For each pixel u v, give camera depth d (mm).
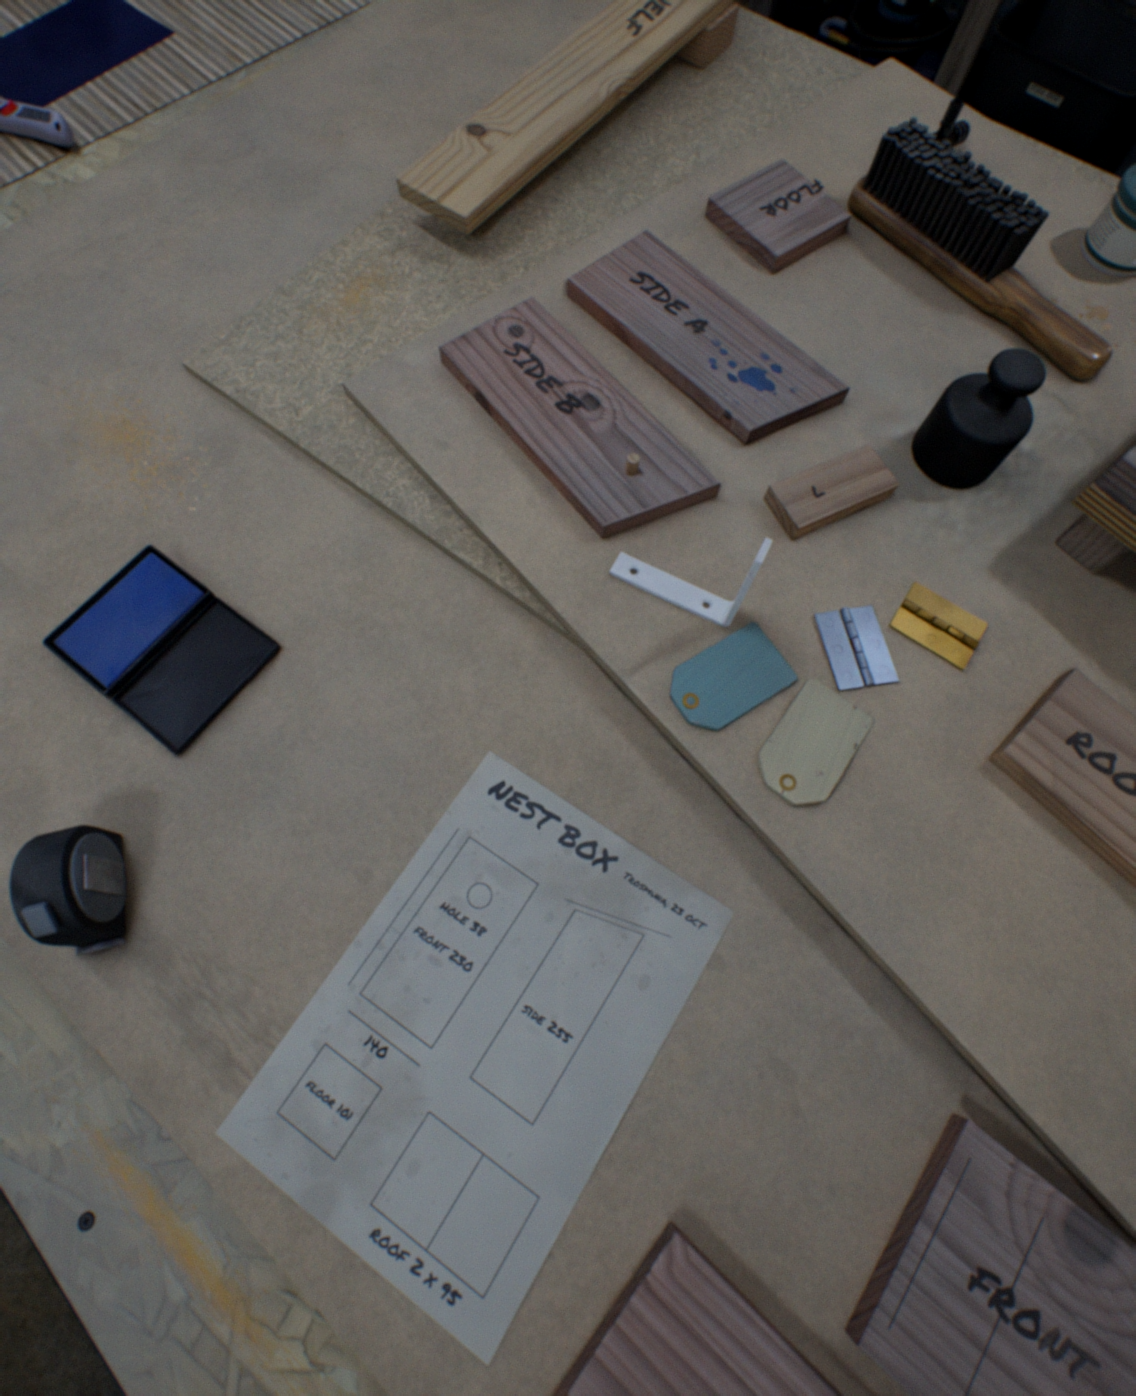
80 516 586
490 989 464
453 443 589
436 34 834
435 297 668
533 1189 425
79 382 636
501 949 473
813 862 474
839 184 718
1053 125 2167
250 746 520
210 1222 426
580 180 732
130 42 829
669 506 557
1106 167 2275
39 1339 1156
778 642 531
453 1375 394
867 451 573
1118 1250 406
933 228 648
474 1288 407
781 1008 465
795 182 689
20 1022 462
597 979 468
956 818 487
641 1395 378
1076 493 587
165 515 588
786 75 804
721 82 797
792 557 558
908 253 675
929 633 534
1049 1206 413
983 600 549
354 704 533
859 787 493
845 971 474
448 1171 427
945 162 621
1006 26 2145
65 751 515
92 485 597
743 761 498
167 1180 433
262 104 781
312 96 788
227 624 551
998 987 449
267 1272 418
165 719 522
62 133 738
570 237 702
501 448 588
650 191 729
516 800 509
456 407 603
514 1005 461
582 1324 403
